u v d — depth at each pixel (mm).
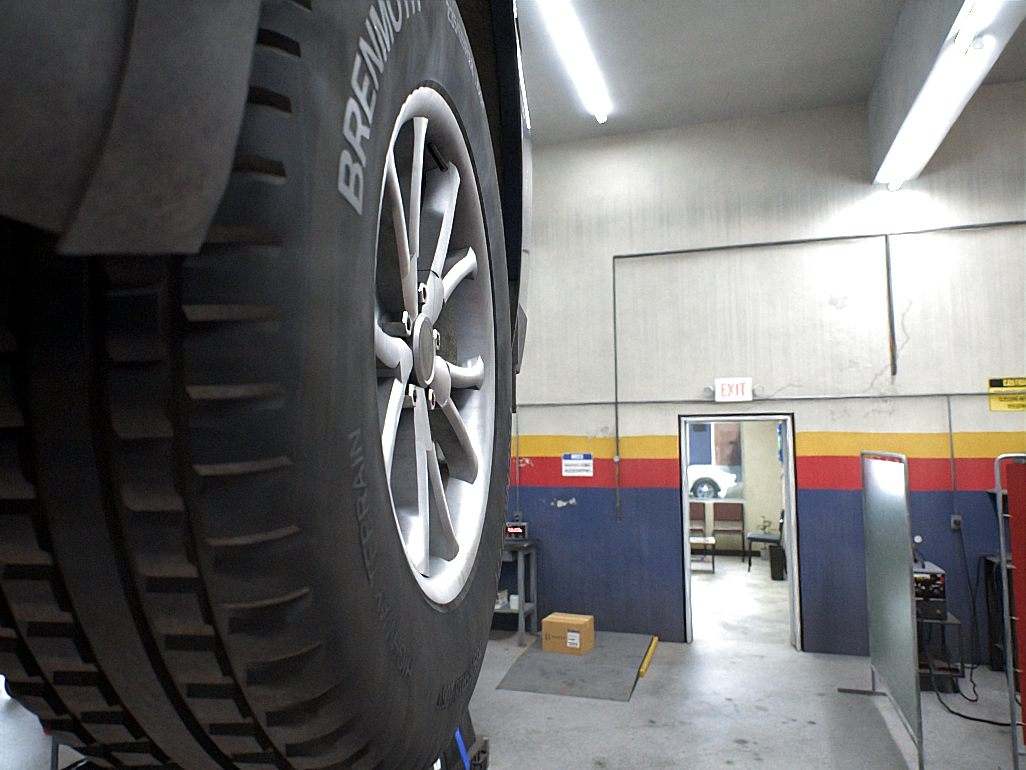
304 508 362
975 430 6029
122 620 373
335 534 385
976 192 6159
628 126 6943
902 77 5112
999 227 6088
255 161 347
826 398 6360
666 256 6909
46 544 366
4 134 213
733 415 6795
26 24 206
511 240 1132
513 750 4358
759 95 6340
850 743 4411
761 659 6097
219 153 279
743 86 6174
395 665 471
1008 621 3850
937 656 5538
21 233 355
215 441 338
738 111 6646
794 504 6405
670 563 6686
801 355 6480
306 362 358
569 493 7019
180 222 276
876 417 6261
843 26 5286
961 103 4846
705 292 6774
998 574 5904
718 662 6027
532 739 4516
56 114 224
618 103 6464
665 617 6663
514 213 1121
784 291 6564
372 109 444
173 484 344
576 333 7117
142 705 405
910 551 3906
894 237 6324
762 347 6585
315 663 387
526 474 7163
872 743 4407
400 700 483
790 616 6524
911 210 6300
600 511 6916
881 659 4875
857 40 5475
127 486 347
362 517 414
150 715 411
